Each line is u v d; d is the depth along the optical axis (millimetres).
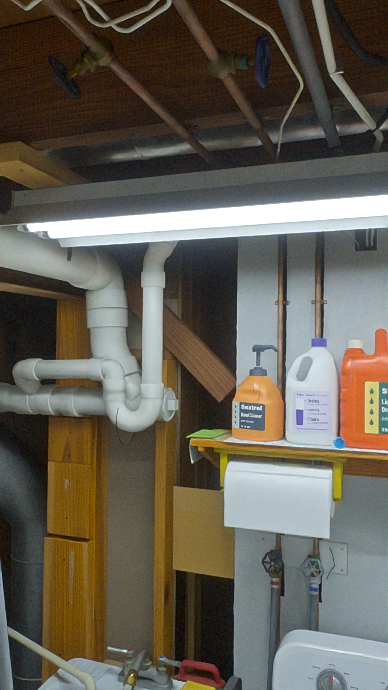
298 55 656
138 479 1913
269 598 1646
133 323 1933
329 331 1603
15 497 2089
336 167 948
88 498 1835
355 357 1391
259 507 1434
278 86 855
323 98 769
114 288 1742
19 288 1610
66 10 586
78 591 1835
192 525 1824
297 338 1634
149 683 1548
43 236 1255
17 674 2140
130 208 1036
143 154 1170
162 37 925
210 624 2281
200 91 900
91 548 1850
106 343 1725
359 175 927
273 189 961
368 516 1555
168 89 919
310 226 1130
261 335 1672
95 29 970
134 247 1938
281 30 856
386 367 1354
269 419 1458
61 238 1324
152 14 571
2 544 2645
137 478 1914
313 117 1010
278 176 982
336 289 1599
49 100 1000
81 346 1901
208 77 895
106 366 1641
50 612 1870
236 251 2141
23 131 1018
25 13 1000
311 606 1513
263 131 897
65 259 1476
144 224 1163
